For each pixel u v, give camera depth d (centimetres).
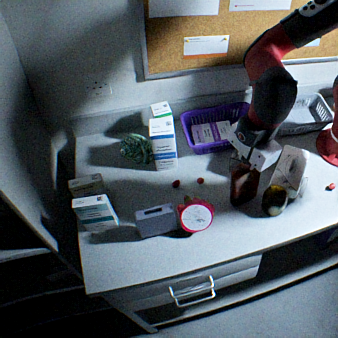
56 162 94.5
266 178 106.4
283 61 118.9
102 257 72.7
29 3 61.1
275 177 101.0
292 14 71.2
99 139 99.4
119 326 125.4
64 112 89.6
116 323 126.0
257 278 147.8
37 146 77.6
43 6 63.9
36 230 63.9
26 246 68.8
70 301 114.8
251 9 97.0
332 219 100.9
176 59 97.5
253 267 99.2
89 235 75.6
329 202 105.5
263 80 64.1
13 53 64.6
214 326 141.2
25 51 68.6
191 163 103.1
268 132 71.8
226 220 91.8
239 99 122.3
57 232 78.9
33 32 66.7
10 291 83.2
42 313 106.3
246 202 98.0
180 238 83.9
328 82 139.6
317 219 99.7
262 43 71.4
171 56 95.8
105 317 126.0
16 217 73.2
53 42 72.3
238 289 141.4
